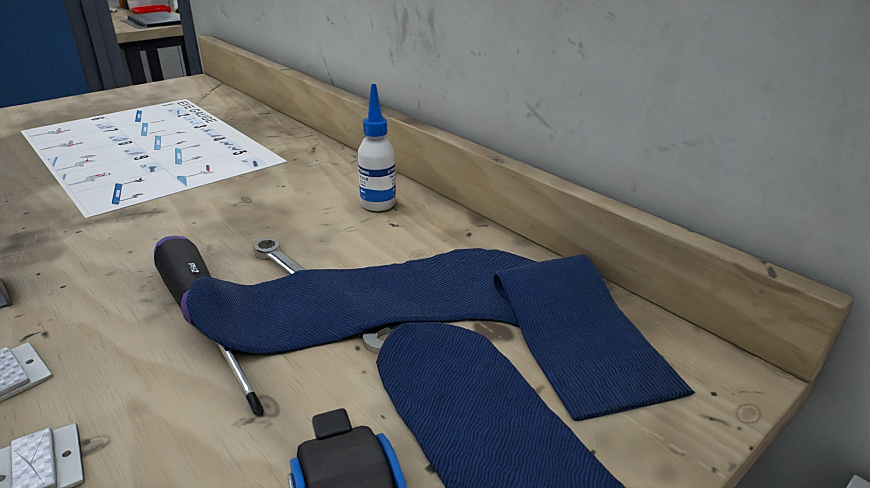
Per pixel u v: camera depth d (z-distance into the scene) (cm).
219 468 31.3
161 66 261.2
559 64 46.3
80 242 51.0
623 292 45.3
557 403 35.5
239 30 87.9
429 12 55.5
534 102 49.5
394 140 62.6
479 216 55.7
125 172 63.5
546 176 49.2
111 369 37.6
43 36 165.9
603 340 39.9
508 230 53.5
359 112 66.0
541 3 45.7
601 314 42.2
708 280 39.9
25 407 34.8
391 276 46.3
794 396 36.1
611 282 46.5
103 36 179.9
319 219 54.9
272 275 46.9
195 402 35.3
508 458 31.5
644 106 41.9
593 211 45.5
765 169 37.1
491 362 37.9
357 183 61.7
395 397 35.2
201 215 55.4
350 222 54.5
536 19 46.5
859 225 34.1
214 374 37.3
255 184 61.3
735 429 33.9
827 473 40.5
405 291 44.6
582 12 43.2
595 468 31.0
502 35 49.7
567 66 45.8
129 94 87.6
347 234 52.6
